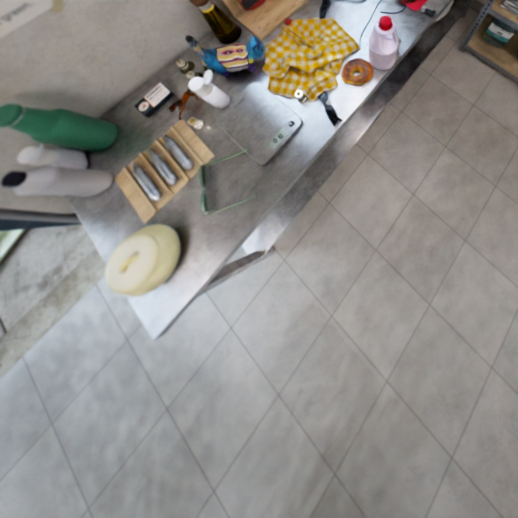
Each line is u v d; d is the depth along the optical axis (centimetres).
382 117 178.9
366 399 121.2
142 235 66.4
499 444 115.2
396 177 162.4
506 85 188.8
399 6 109.5
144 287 63.6
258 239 131.9
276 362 126.7
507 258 144.4
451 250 146.0
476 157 167.4
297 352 128.2
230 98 92.2
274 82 93.1
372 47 86.1
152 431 117.1
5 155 74.6
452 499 108.7
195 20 96.9
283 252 145.8
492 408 119.9
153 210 76.2
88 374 125.1
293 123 86.2
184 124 87.8
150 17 83.9
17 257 145.2
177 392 122.4
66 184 68.6
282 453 114.3
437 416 118.9
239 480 111.1
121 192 79.2
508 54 188.7
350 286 139.2
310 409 119.9
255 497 109.1
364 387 122.9
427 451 114.4
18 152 76.7
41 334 131.3
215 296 137.6
